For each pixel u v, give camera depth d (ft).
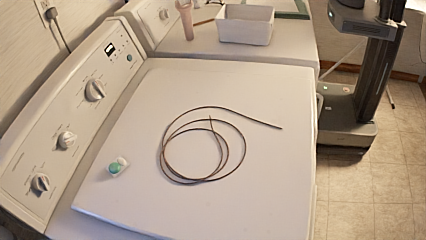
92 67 2.282
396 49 3.356
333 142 4.770
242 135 1.963
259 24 2.724
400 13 2.953
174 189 1.720
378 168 4.730
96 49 2.335
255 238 1.416
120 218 1.594
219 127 2.059
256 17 3.134
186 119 2.160
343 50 6.598
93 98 2.218
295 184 1.631
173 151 1.947
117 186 1.775
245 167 1.779
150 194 1.709
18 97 2.066
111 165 1.850
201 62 2.831
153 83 2.549
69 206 1.758
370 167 4.791
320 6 5.907
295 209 1.508
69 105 2.020
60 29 2.495
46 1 2.169
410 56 5.898
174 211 1.604
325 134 4.663
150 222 1.561
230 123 2.075
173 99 2.349
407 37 5.547
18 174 1.503
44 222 1.633
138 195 1.711
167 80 2.554
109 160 1.947
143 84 2.559
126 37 2.737
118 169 1.834
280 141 1.893
